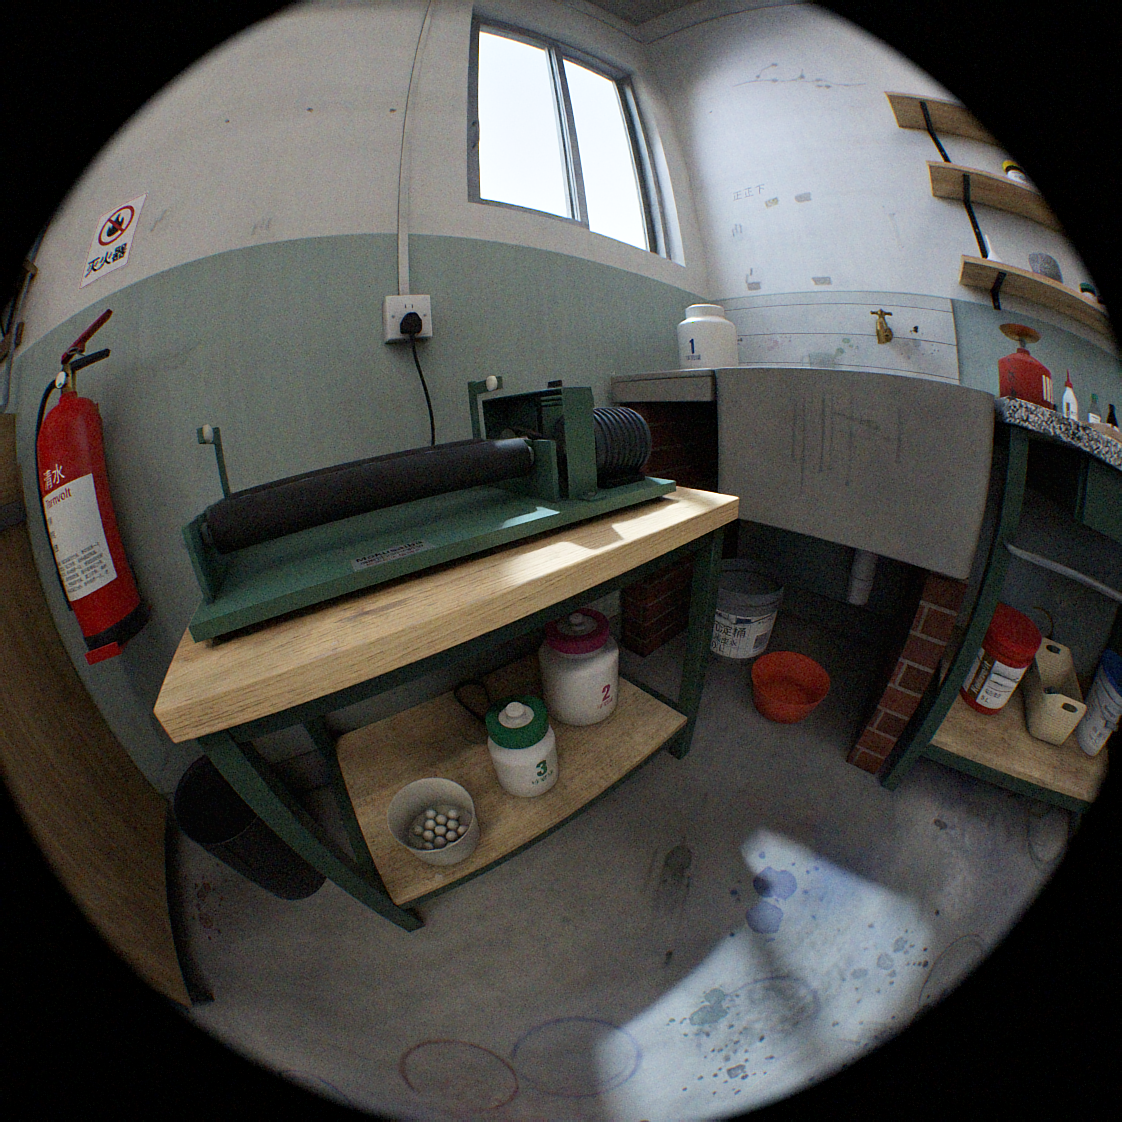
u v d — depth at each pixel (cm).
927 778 43.9
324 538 40.8
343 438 58.6
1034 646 25.8
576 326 81.9
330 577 29.1
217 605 24.4
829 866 38.1
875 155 34.4
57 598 22.4
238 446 46.9
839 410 48.5
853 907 27.1
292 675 21.6
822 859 40.3
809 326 86.3
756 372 58.9
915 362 62.4
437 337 63.7
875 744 53.2
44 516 15.8
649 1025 18.9
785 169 63.2
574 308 80.2
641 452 53.6
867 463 47.0
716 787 64.7
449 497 55.1
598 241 78.4
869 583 74.9
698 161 84.6
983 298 33.7
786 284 86.9
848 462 49.9
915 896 20.4
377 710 73.9
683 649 113.5
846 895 30.4
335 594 29.1
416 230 53.4
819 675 80.9
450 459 39.5
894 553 46.1
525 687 82.9
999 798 23.5
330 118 29.7
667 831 57.0
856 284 68.0
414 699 79.3
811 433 54.2
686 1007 21.0
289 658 22.3
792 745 69.8
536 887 48.2
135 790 29.1
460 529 39.1
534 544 41.2
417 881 38.1
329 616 28.3
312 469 56.4
